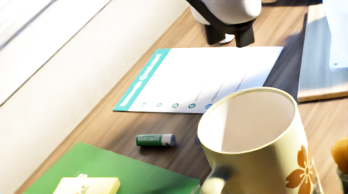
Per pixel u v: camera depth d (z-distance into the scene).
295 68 0.991
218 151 0.711
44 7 0.994
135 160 0.926
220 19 0.682
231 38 1.090
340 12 0.905
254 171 0.710
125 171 0.916
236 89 0.992
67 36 1.032
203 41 1.118
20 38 0.969
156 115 1.008
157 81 1.068
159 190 0.868
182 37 1.146
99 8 1.074
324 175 0.820
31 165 1.025
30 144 1.020
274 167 0.711
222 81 1.017
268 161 0.705
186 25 1.171
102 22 1.103
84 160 0.960
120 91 1.083
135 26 1.160
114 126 1.019
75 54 1.068
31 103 1.014
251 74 1.008
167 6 1.215
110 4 1.112
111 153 0.953
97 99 1.112
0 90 0.952
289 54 1.020
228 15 0.676
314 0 1.108
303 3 1.111
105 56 1.115
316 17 1.053
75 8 1.038
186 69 1.069
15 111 0.994
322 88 0.924
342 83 0.919
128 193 0.882
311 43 1.007
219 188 0.703
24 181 1.019
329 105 0.910
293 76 0.979
